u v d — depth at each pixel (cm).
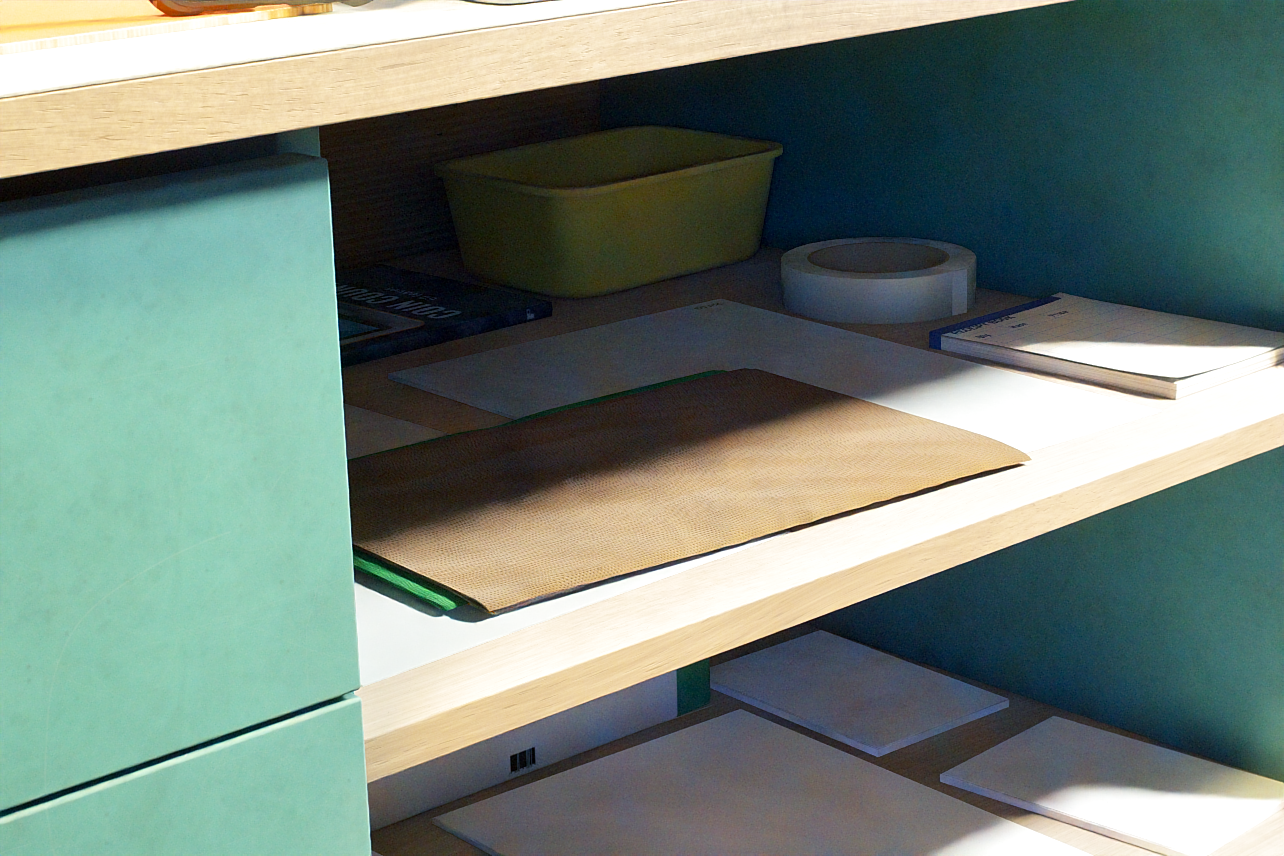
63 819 75.2
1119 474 110.6
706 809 133.1
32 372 71.8
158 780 77.2
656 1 82.6
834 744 141.5
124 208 72.8
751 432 114.7
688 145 155.6
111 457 74.0
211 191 74.6
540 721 138.7
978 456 110.9
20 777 74.0
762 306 140.5
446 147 155.7
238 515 77.4
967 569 148.5
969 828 130.1
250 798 79.7
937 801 133.3
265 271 76.4
